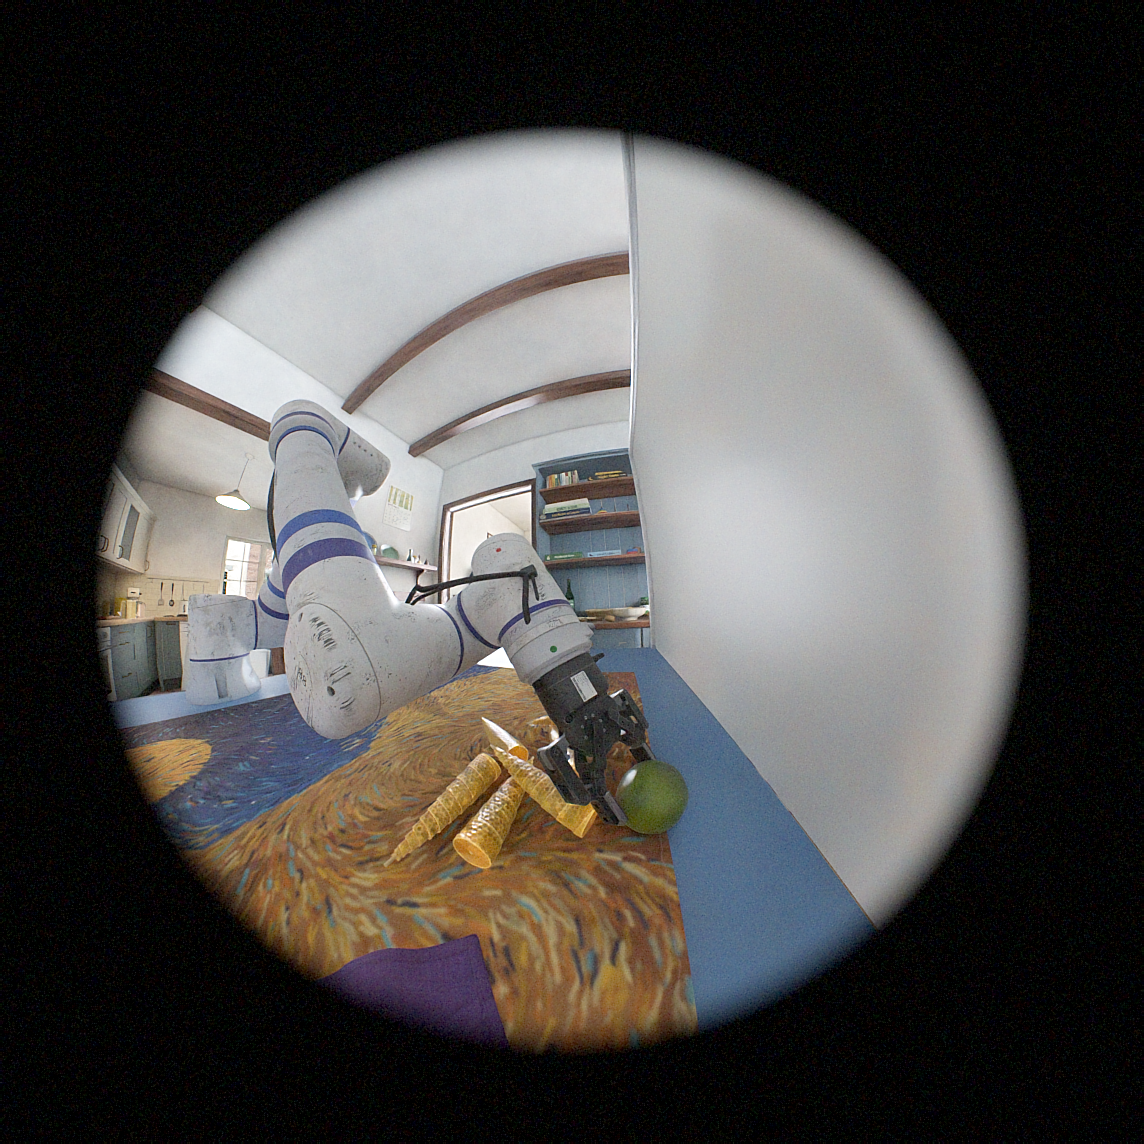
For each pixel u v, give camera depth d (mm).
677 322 173
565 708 166
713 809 120
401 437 1381
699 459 292
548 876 82
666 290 144
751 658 204
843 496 70
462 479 1946
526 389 1176
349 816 90
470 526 2616
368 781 144
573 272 365
